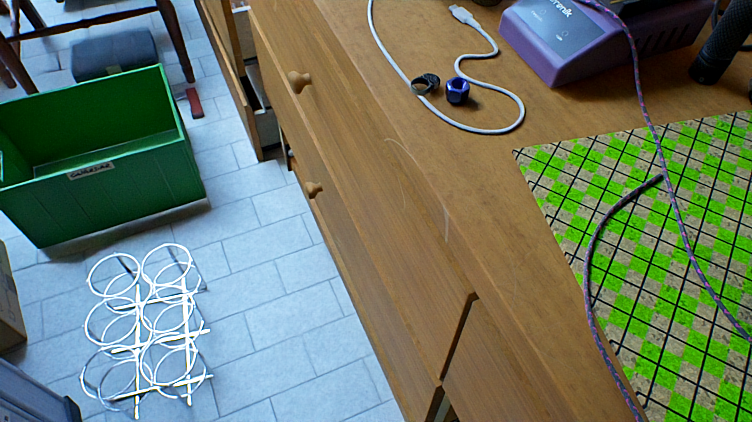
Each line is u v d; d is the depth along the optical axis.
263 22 0.875
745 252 0.358
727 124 0.431
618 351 0.314
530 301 0.337
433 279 0.467
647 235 0.364
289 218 1.297
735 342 0.319
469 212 0.378
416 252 0.488
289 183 1.362
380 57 0.479
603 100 0.451
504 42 0.496
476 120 0.433
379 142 0.490
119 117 1.357
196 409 1.025
